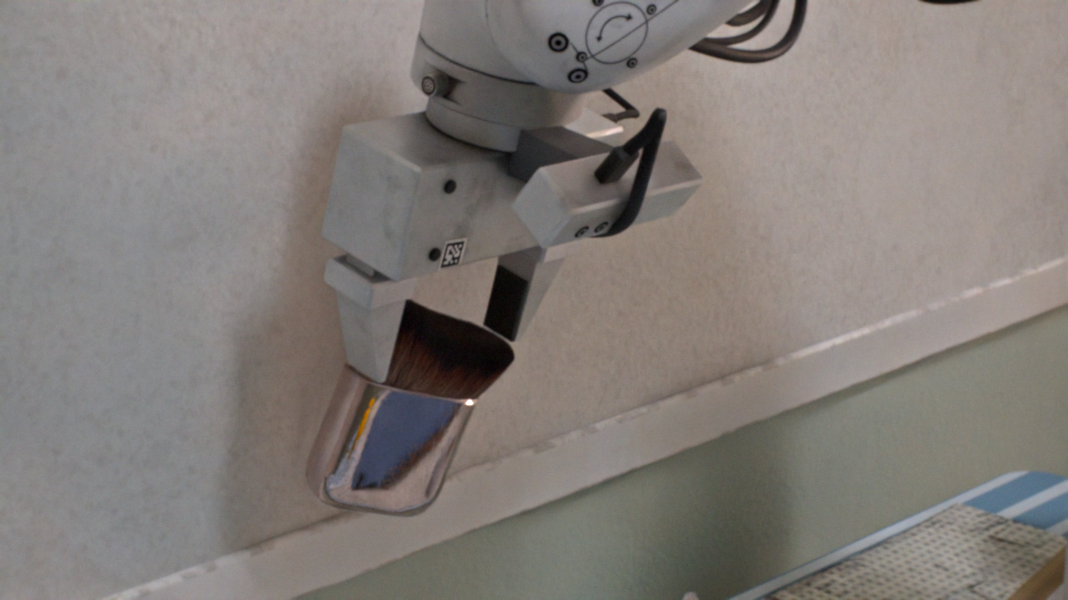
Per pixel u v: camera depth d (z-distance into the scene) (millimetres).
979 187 1446
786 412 1352
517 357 1179
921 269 1420
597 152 975
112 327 993
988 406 1508
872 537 1329
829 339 1364
